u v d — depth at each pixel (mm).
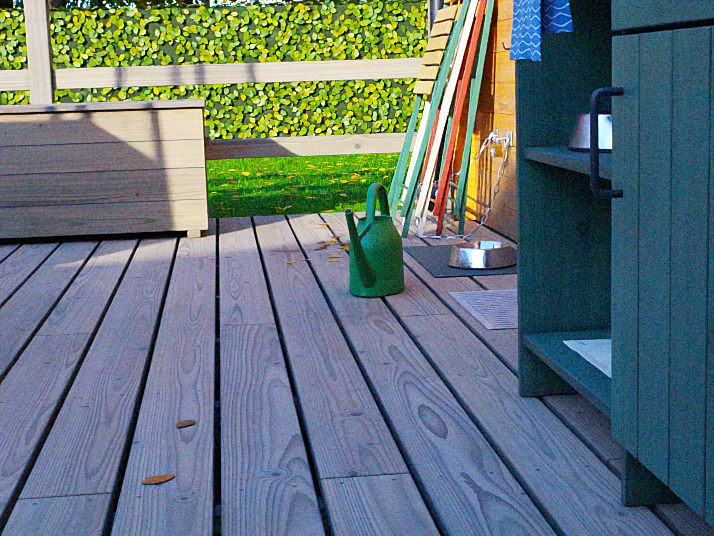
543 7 1825
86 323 3088
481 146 4811
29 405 2313
